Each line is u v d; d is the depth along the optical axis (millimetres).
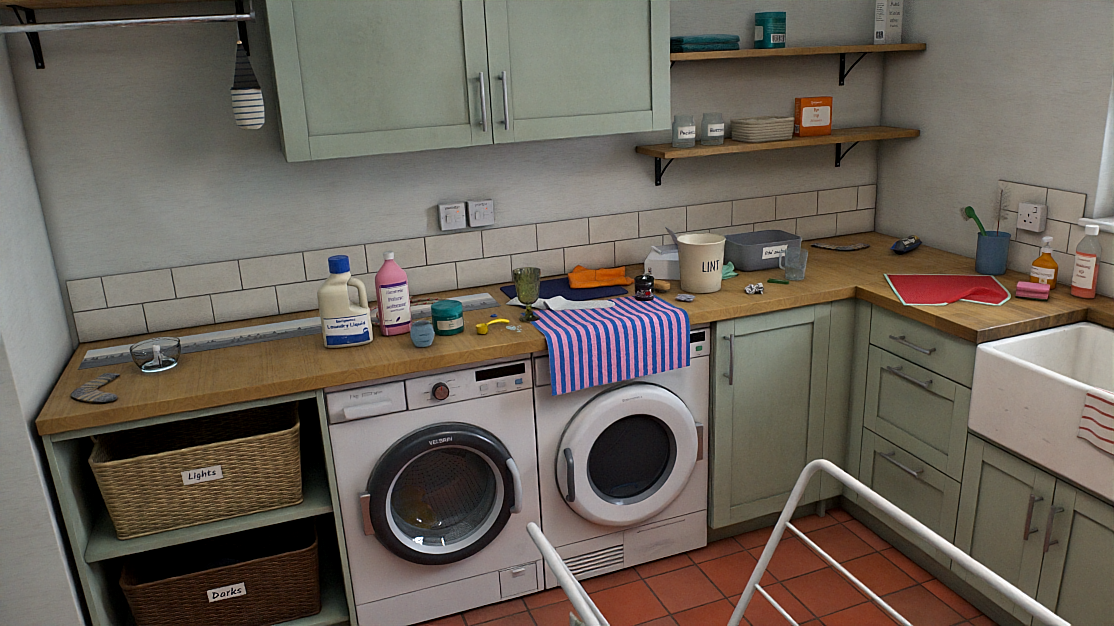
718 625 2485
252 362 2270
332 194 2650
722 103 3054
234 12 2172
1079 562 2073
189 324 2592
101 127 2366
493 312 2609
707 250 2647
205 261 2567
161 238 2504
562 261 2988
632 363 2467
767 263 2938
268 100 2507
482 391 2388
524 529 2573
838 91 3219
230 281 2602
